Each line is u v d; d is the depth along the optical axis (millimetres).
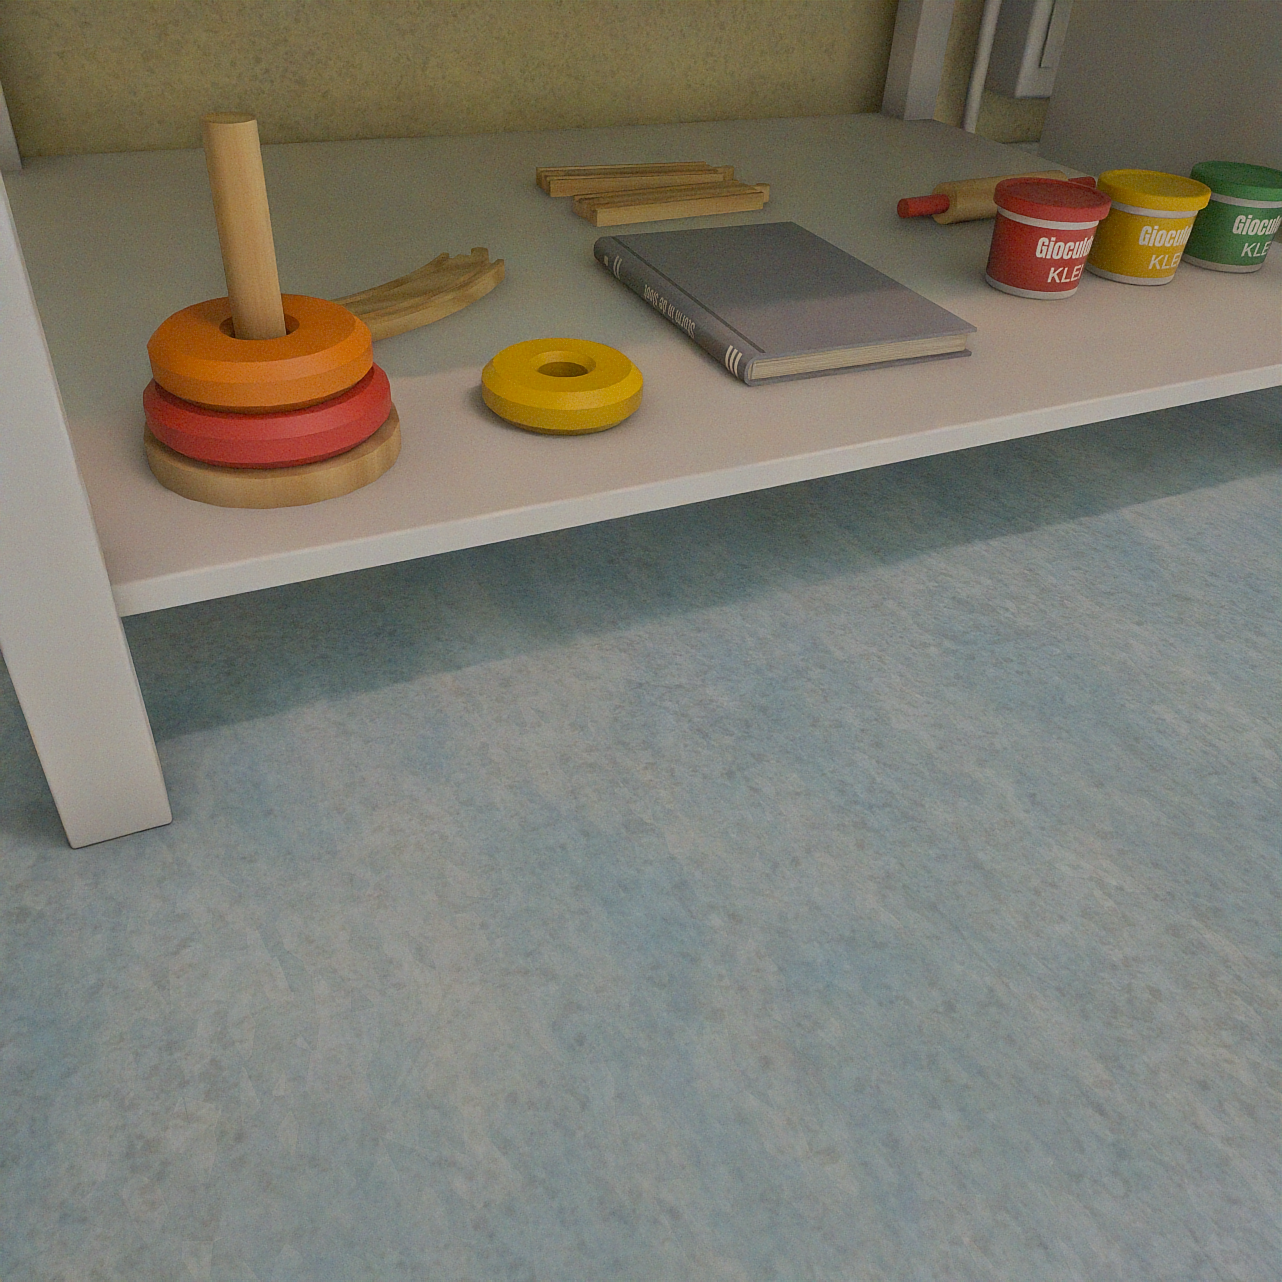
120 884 455
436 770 518
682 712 561
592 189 880
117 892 452
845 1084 401
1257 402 916
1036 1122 393
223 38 920
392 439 504
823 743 548
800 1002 427
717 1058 406
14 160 848
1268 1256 360
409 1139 375
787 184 940
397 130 1019
